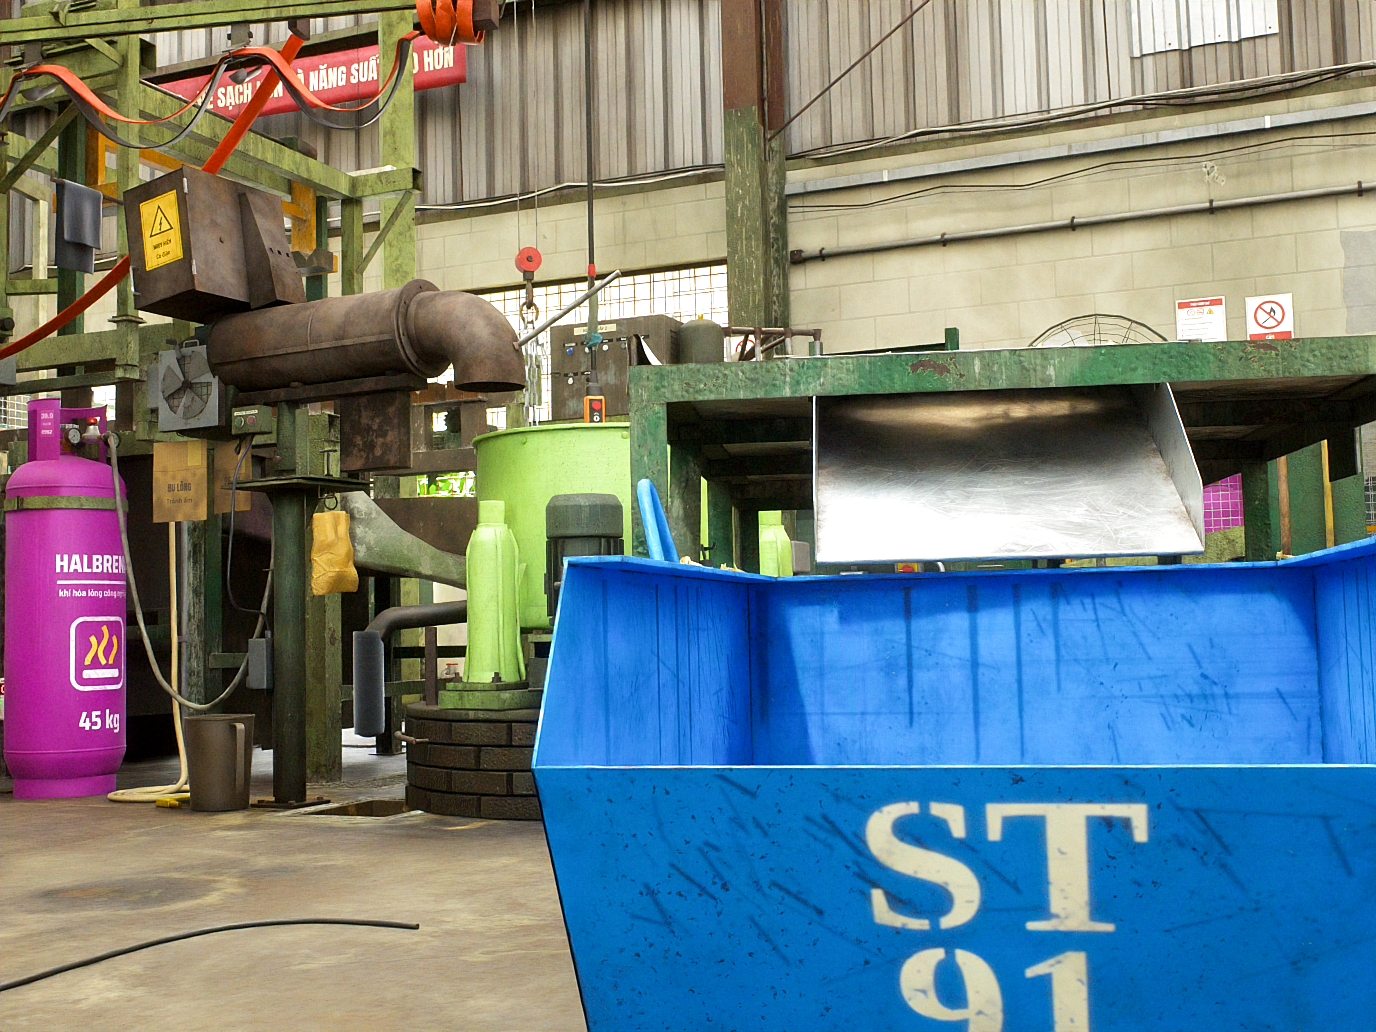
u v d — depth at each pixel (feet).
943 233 27.715
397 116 29.506
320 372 14.697
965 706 6.111
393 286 29.231
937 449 6.764
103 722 16.391
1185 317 25.965
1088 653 6.014
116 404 18.282
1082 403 7.093
